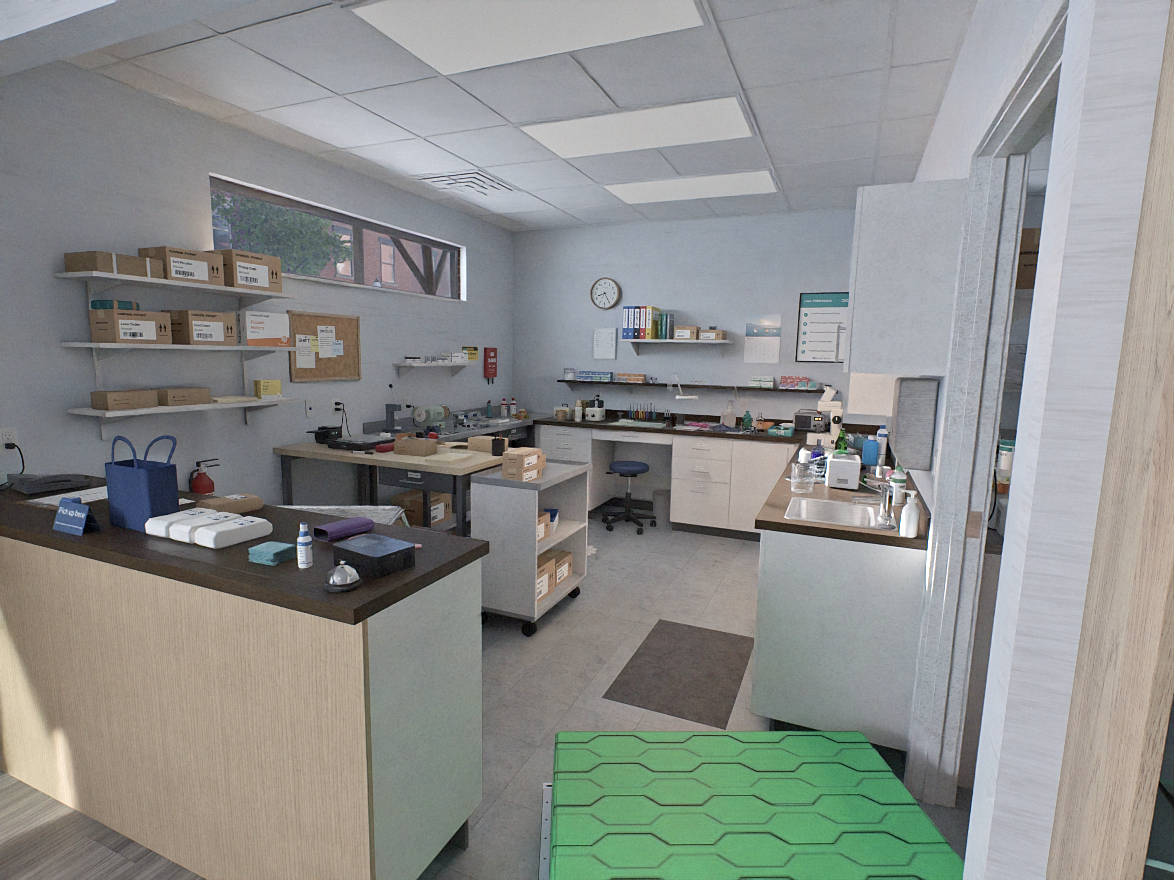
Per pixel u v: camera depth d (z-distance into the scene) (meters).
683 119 3.130
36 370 2.643
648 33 2.301
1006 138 1.640
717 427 5.197
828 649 2.282
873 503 2.629
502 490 3.176
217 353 3.393
